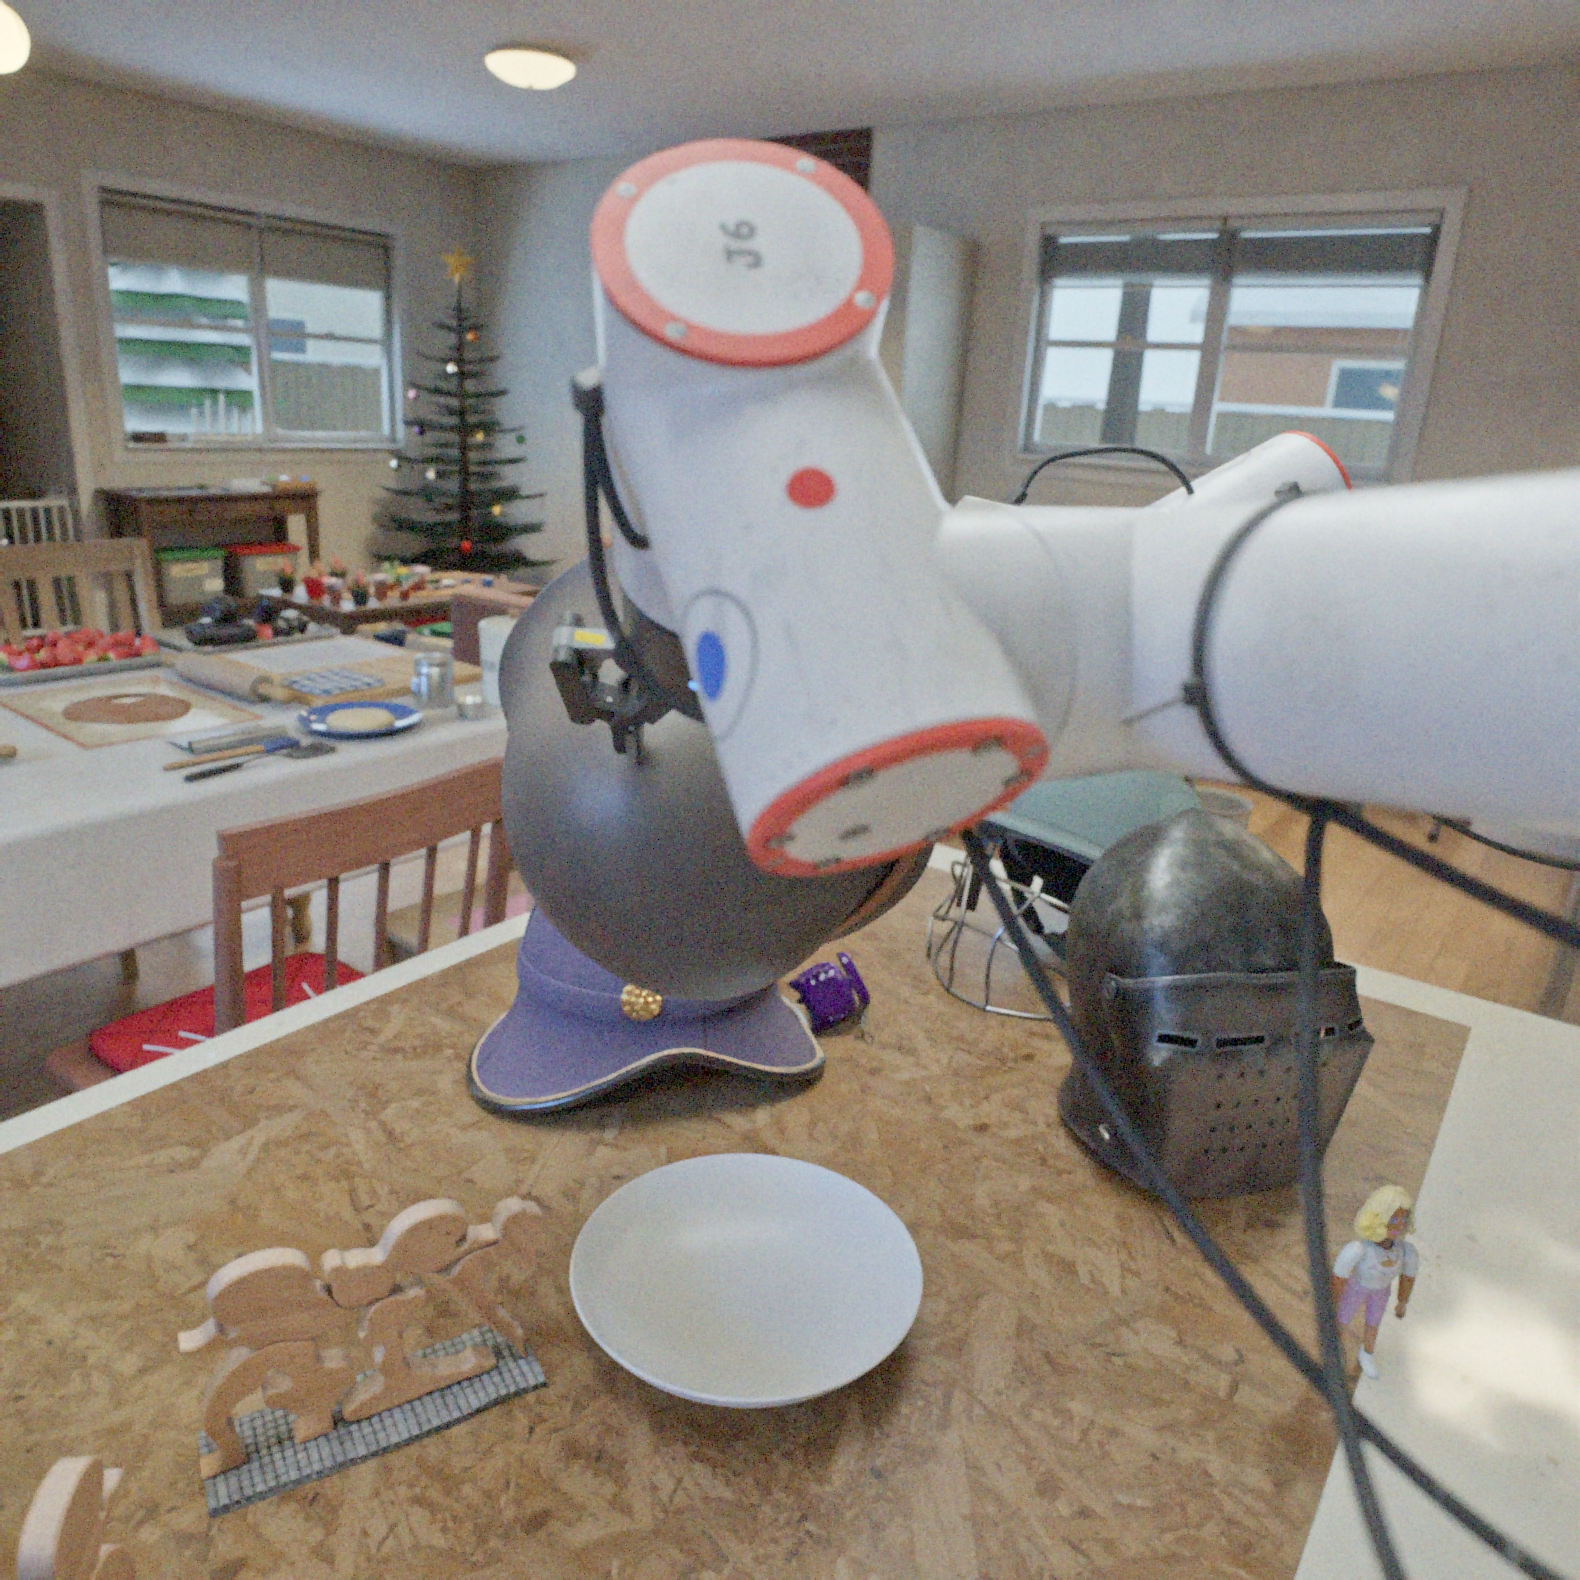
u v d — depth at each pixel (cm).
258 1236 81.9
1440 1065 113.9
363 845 127.4
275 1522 61.2
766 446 28.6
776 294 29.7
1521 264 408.1
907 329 495.9
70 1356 70.8
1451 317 424.3
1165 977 87.2
